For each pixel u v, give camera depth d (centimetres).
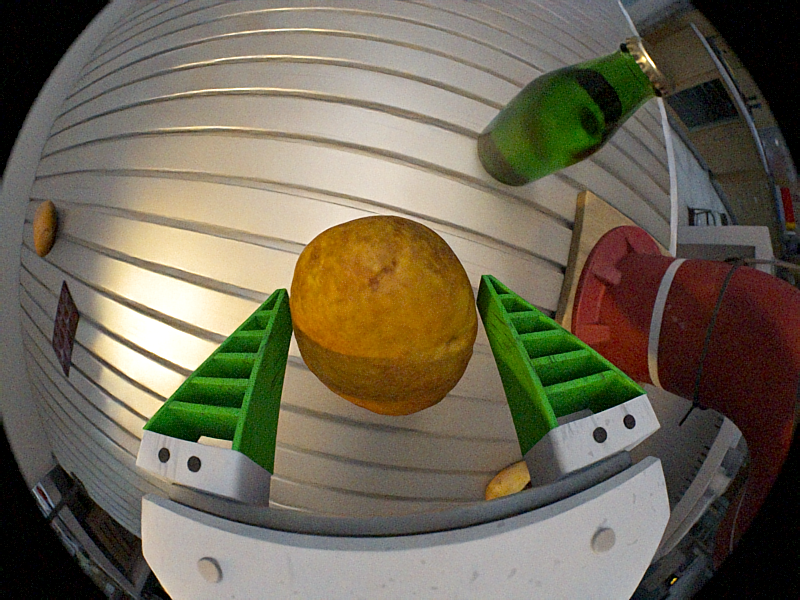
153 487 24.0
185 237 21.7
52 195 15.2
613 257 24.3
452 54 22.4
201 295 22.7
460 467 28.1
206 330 24.2
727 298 9.3
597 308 24.6
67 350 18.9
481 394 27.3
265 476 6.1
